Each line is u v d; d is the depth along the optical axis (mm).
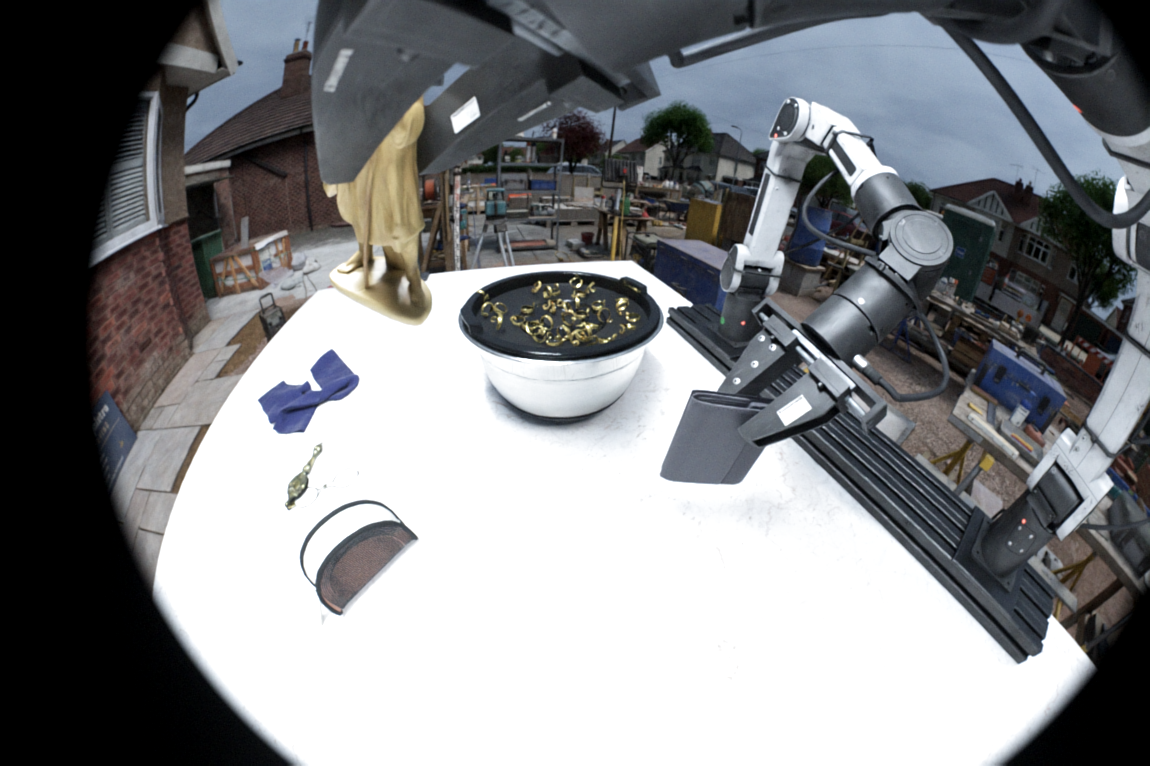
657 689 150
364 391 384
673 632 199
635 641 189
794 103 317
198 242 1380
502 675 140
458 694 112
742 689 148
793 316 3402
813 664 160
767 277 533
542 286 500
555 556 253
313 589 128
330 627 108
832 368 213
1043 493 134
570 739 101
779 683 149
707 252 3006
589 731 110
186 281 954
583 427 417
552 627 190
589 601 218
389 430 337
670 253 3103
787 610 215
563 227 6241
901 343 3202
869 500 315
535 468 344
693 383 538
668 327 713
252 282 2226
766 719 119
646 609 218
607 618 206
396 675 103
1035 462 469
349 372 408
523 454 359
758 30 79
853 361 211
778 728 108
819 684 140
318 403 322
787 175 419
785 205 451
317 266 3108
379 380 415
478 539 250
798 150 384
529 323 392
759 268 532
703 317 687
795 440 427
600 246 5058
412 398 400
